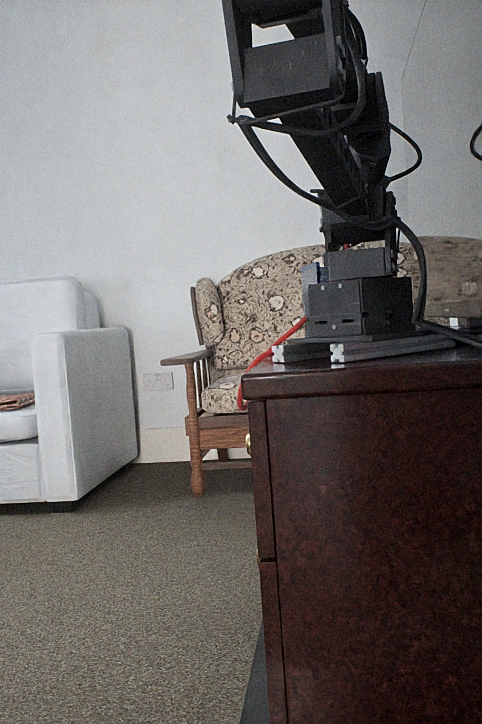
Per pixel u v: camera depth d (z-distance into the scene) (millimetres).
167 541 2207
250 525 2313
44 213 3486
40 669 1429
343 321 860
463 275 971
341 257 846
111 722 1219
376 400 719
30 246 3507
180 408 3471
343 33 561
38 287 3169
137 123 3400
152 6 3352
